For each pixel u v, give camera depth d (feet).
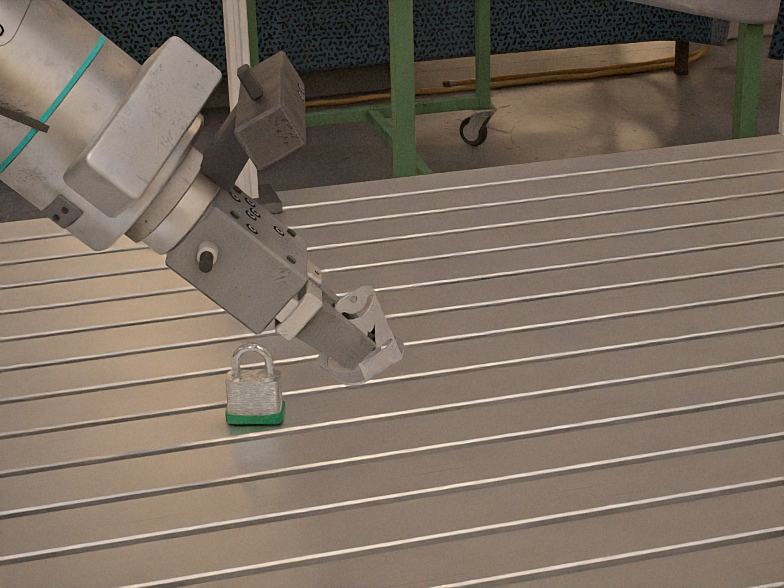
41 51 2.765
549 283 4.669
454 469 3.697
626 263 4.790
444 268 4.793
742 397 3.985
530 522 3.491
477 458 3.741
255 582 3.296
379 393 4.058
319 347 3.067
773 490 3.574
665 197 5.296
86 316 4.543
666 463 3.696
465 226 5.104
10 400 4.092
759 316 4.420
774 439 3.814
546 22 14.289
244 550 3.408
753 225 5.045
